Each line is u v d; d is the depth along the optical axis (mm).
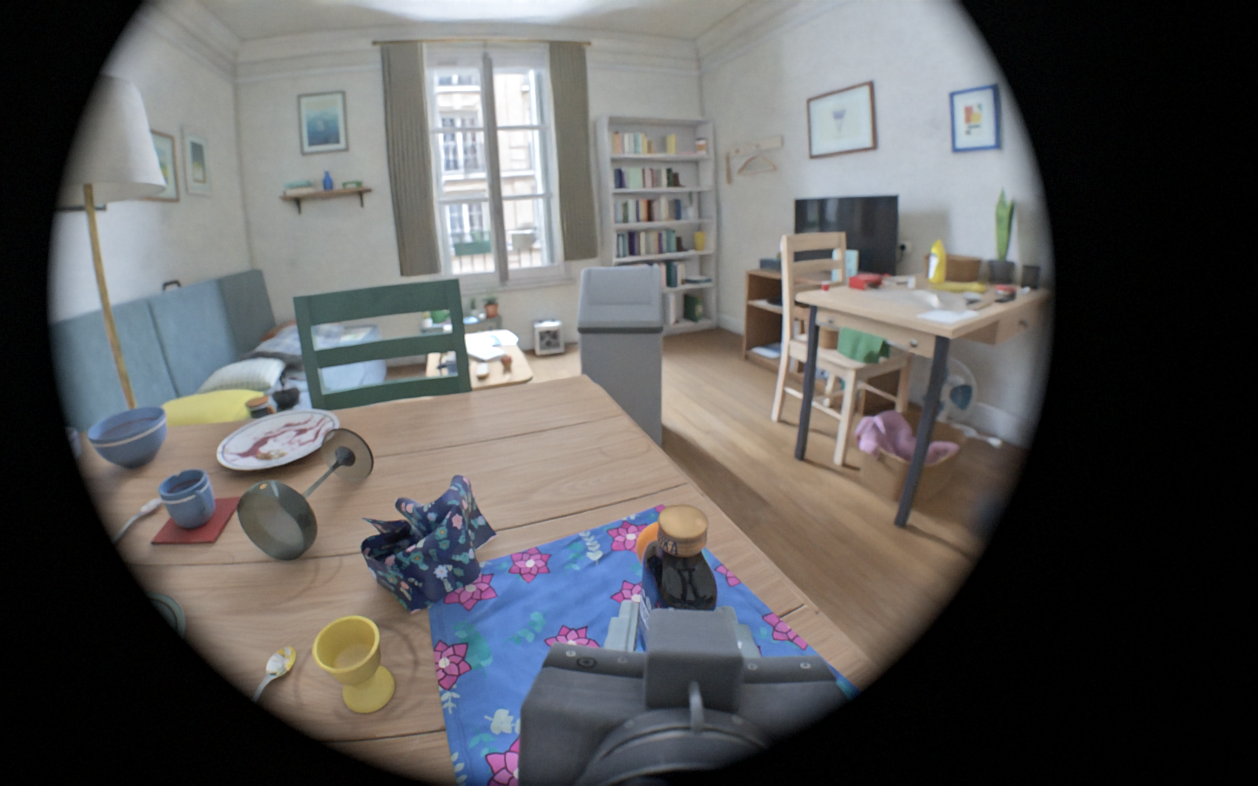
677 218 3410
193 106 2011
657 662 106
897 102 1768
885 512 1182
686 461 1694
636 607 203
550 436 610
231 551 362
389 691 230
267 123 2639
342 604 312
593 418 657
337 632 237
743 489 1460
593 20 2855
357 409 733
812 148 2388
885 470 1247
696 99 3460
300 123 2689
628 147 3216
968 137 1434
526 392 778
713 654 104
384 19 2529
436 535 332
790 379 2391
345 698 220
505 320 3358
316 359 913
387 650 270
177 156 1875
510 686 242
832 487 1376
